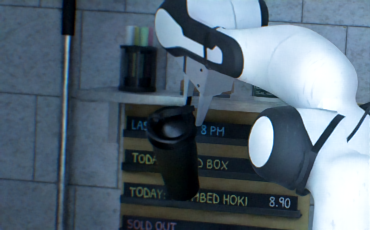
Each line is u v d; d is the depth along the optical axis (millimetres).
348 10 2379
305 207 2415
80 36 2477
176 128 1995
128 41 2330
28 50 2498
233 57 1582
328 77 1476
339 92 1486
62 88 2442
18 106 2512
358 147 1459
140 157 2426
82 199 2505
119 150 2483
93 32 2471
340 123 1458
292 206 2382
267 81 1561
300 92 1486
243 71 1590
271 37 1566
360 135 1467
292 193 2417
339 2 2381
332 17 2386
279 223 2426
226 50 1589
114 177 2490
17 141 2518
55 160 2508
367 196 1364
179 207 2417
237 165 2394
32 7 2489
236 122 2424
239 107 2227
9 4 2496
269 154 1415
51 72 2493
